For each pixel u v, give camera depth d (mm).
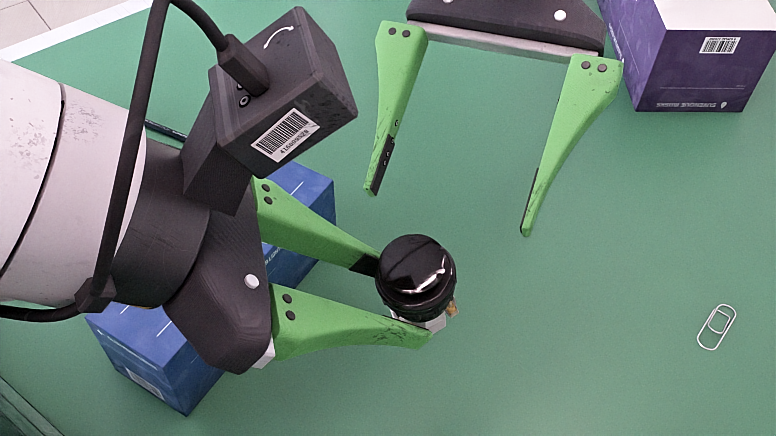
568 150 350
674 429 495
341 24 798
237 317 247
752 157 670
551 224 613
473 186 641
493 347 535
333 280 572
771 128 697
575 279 576
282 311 271
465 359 528
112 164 223
